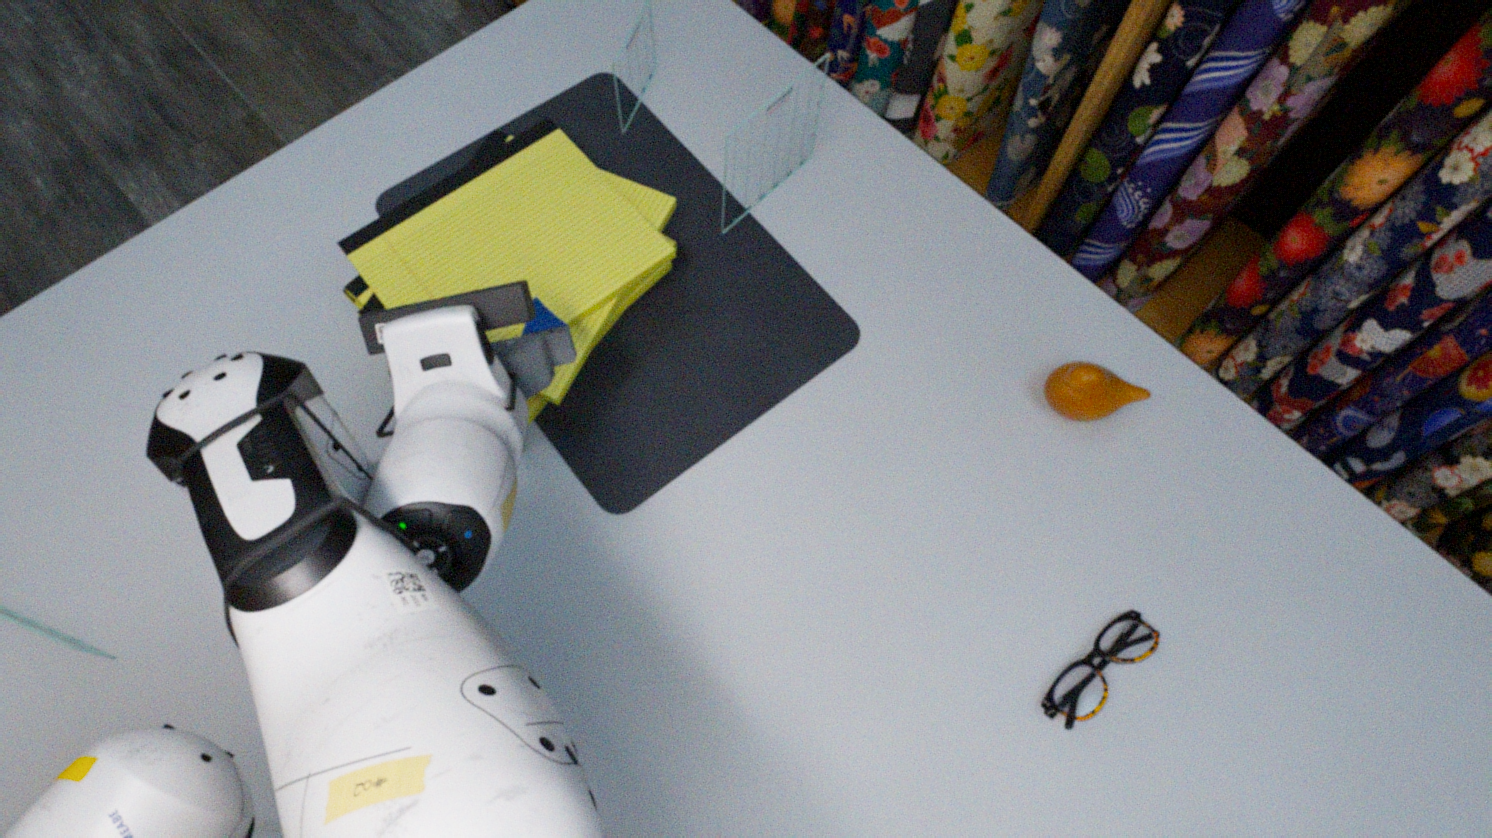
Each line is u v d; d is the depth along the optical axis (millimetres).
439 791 290
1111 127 1023
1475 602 893
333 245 1056
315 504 406
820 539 912
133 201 2121
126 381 977
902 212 1088
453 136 1129
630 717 836
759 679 852
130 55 2318
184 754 486
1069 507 930
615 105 1149
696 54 1194
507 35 1204
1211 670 862
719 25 1218
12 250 2057
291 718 348
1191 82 936
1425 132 796
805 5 1304
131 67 2300
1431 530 1040
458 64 1181
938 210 1090
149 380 978
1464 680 861
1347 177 870
